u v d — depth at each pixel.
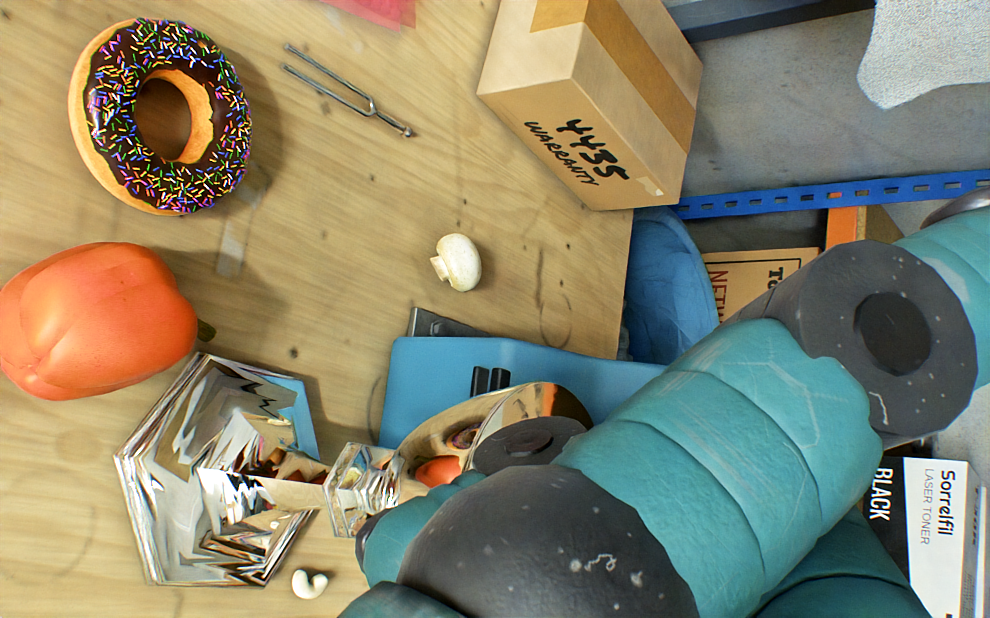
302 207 0.623
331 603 0.638
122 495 0.515
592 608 0.061
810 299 0.076
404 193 0.704
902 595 0.076
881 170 1.345
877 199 1.318
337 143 0.650
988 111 1.142
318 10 0.638
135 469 0.507
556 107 0.765
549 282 0.860
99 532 0.504
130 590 0.518
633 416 0.074
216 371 0.548
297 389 0.598
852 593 0.075
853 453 0.073
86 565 0.498
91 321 0.428
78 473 0.495
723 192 1.506
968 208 0.092
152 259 0.460
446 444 0.414
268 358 0.598
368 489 0.485
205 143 0.535
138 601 0.522
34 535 0.476
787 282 0.080
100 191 0.508
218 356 0.568
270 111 0.603
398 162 0.699
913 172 1.336
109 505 0.509
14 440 0.469
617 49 0.781
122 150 0.487
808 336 0.075
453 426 0.421
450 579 0.062
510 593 0.060
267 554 0.570
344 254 0.653
